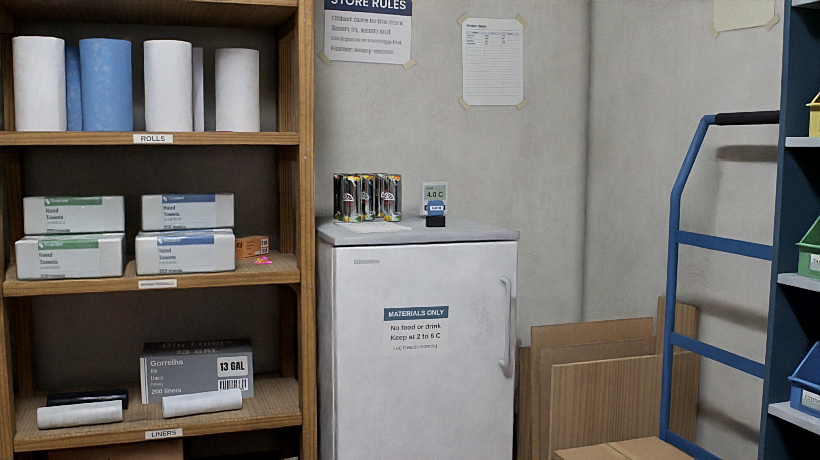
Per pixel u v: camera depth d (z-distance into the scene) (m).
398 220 2.170
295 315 2.351
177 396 1.936
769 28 1.791
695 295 2.089
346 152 2.344
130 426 1.869
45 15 1.946
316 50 2.281
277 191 2.267
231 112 1.976
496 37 2.453
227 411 1.986
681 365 2.054
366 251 1.824
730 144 1.939
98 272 1.794
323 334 1.974
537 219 2.573
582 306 2.663
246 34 2.212
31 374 2.069
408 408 1.904
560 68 2.538
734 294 1.942
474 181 2.486
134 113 2.141
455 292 1.908
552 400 1.941
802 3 1.346
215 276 1.868
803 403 1.405
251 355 2.087
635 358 2.004
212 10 1.902
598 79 2.519
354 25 2.304
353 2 2.297
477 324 1.937
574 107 2.570
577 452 1.856
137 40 2.121
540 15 2.494
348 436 1.862
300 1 1.856
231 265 1.899
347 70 2.317
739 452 1.935
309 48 1.876
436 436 1.936
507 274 1.948
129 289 1.808
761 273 1.849
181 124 1.839
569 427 1.964
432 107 2.414
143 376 2.023
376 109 2.358
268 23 2.112
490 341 1.954
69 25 2.062
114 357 2.197
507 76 2.478
